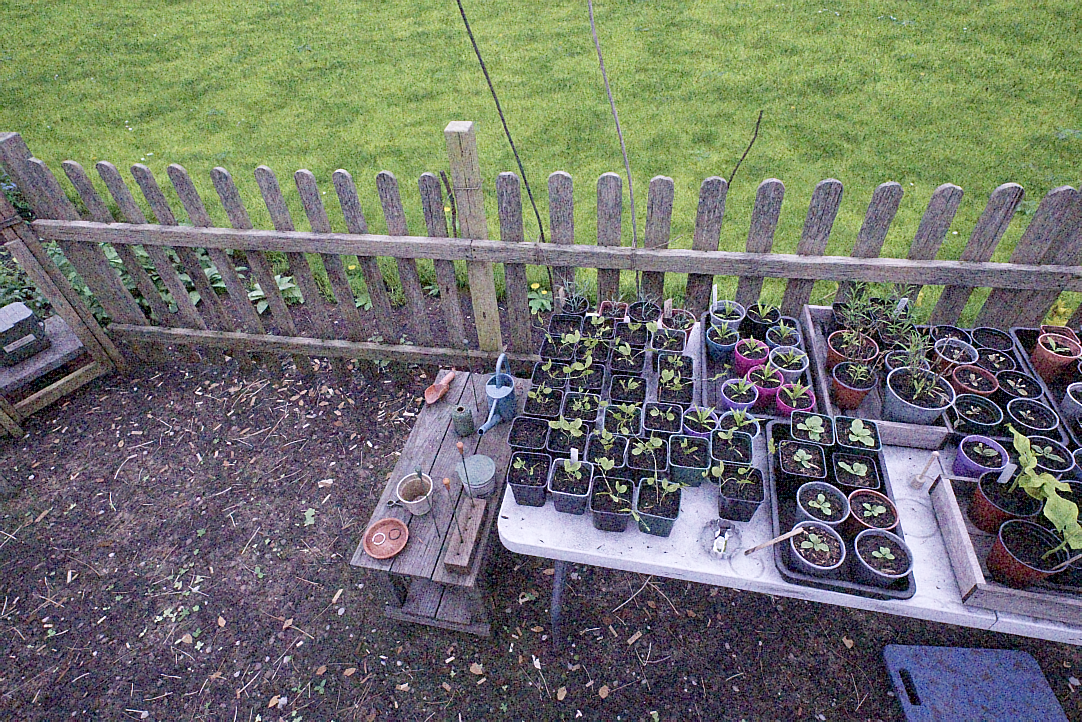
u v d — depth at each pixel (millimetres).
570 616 1810
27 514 2196
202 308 3103
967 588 1035
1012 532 1058
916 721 1540
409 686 1688
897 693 1594
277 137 4775
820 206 1732
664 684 1657
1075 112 4231
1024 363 1403
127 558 2039
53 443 2453
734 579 1116
